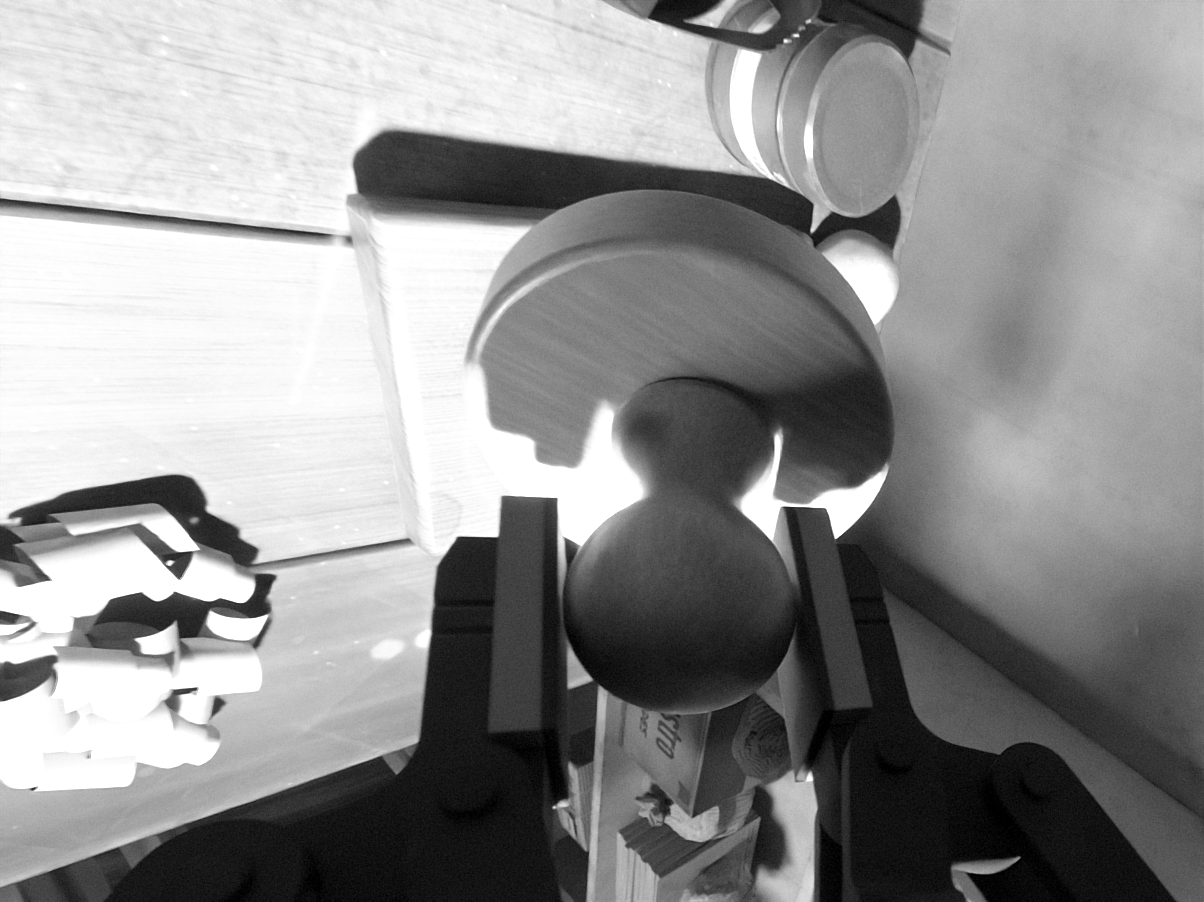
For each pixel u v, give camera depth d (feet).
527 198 1.057
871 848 0.296
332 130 0.874
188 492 0.953
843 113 1.099
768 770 3.456
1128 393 2.673
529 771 0.268
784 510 0.382
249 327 0.912
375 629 1.227
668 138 1.157
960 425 3.104
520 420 0.382
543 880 0.251
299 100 0.842
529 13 0.950
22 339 0.790
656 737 3.540
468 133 0.968
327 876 0.245
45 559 0.838
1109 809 2.877
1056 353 2.779
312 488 1.051
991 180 2.721
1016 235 2.730
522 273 0.333
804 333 0.374
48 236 0.767
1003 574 3.204
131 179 0.785
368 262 0.887
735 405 0.387
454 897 0.240
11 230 0.748
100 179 0.771
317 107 0.855
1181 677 2.884
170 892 0.214
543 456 0.401
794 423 0.413
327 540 1.101
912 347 3.123
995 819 0.336
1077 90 2.467
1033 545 3.079
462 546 0.324
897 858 0.298
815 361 0.387
